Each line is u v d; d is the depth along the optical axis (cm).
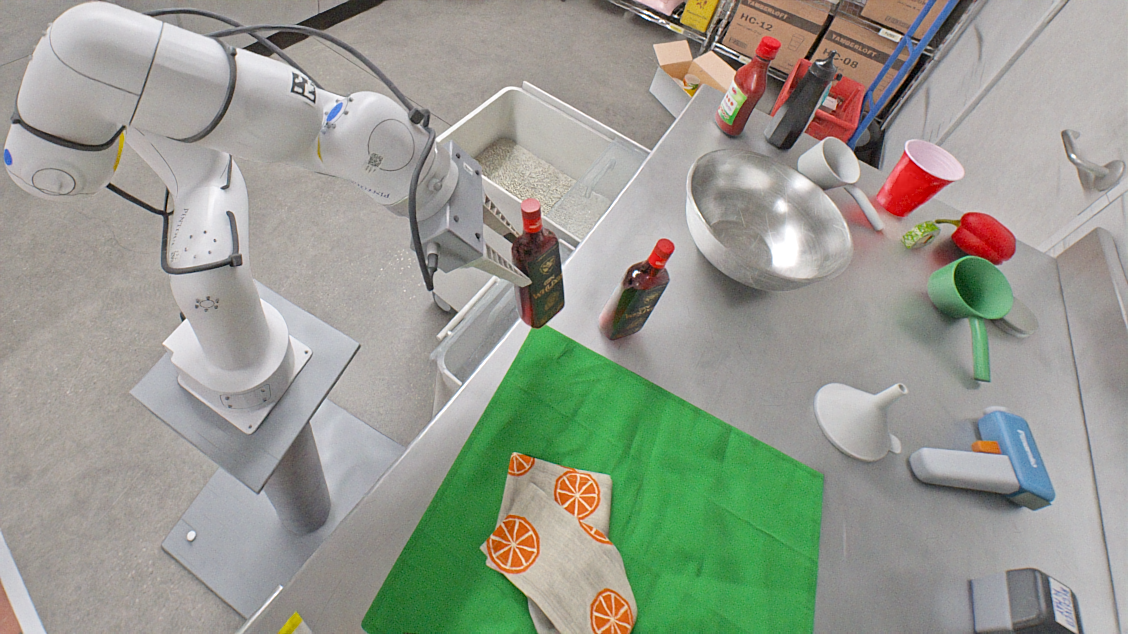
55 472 118.0
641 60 283.1
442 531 48.7
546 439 56.2
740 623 44.2
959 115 161.1
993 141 133.4
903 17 214.5
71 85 32.0
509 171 145.6
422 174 45.8
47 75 31.8
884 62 225.1
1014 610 41.5
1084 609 45.5
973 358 64.7
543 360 63.3
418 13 299.2
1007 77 144.8
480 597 44.8
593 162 133.4
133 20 34.5
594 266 74.7
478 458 54.2
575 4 324.6
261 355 61.4
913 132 197.4
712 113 104.7
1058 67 120.0
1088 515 52.0
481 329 96.7
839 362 65.2
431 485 51.9
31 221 171.9
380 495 50.8
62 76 31.7
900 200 84.8
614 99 254.3
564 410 58.8
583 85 260.7
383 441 131.3
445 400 87.3
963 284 73.3
